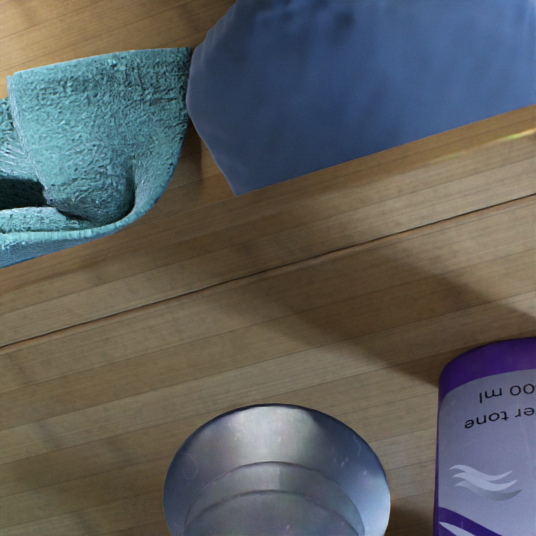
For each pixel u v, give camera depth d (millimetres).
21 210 833
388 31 706
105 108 807
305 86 732
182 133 810
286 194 472
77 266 498
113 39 783
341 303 499
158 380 536
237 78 734
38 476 585
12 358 533
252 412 144
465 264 481
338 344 514
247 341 517
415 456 558
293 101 740
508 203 461
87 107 805
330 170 471
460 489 464
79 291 504
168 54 782
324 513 134
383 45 710
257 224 475
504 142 442
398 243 476
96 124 809
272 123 752
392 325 505
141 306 509
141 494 589
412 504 580
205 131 766
